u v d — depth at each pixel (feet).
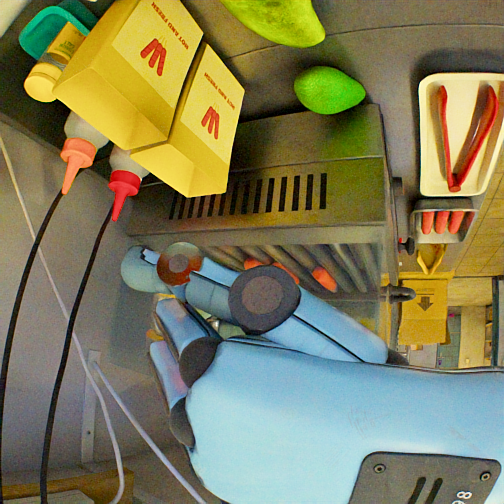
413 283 4.506
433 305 4.290
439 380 0.241
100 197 1.580
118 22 0.652
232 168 1.401
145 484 1.279
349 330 0.300
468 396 0.218
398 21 0.836
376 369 0.263
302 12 0.770
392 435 0.222
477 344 20.262
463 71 0.951
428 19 0.788
